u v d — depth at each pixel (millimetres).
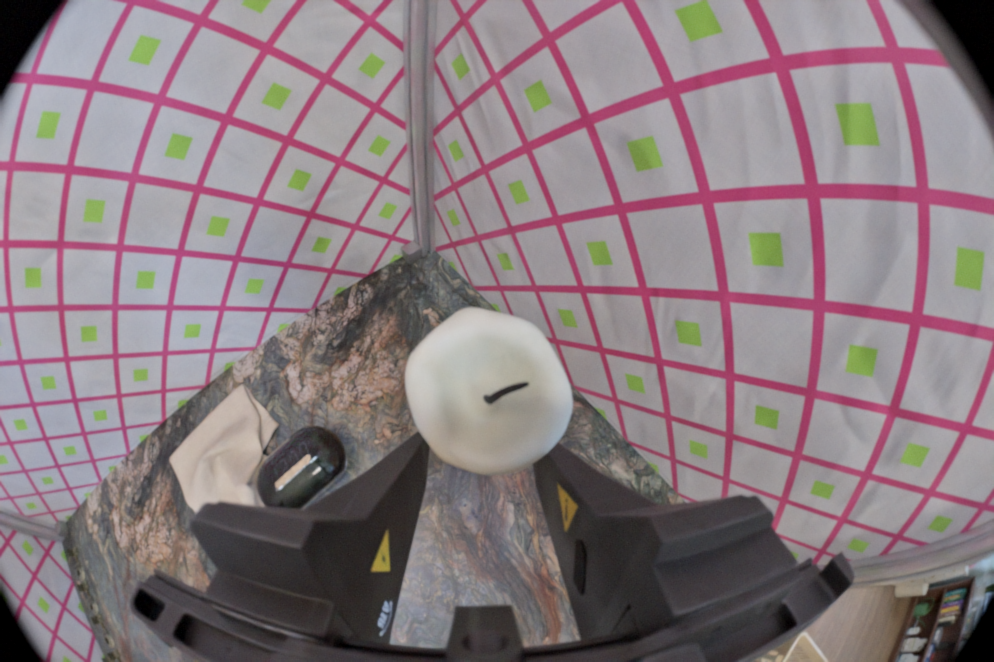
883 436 150
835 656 640
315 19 206
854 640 656
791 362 216
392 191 486
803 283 179
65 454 208
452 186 465
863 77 65
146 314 282
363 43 267
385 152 420
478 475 443
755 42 108
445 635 327
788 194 157
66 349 181
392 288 579
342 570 52
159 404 371
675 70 164
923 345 102
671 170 221
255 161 290
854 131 93
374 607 62
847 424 183
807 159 132
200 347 392
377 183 454
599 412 508
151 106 145
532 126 296
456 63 304
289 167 331
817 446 219
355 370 496
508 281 501
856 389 167
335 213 439
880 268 120
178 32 112
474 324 90
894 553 137
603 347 416
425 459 112
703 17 120
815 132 116
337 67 273
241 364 472
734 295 237
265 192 330
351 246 509
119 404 296
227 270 358
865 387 159
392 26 269
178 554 296
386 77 325
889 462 147
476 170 404
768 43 102
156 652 181
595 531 67
